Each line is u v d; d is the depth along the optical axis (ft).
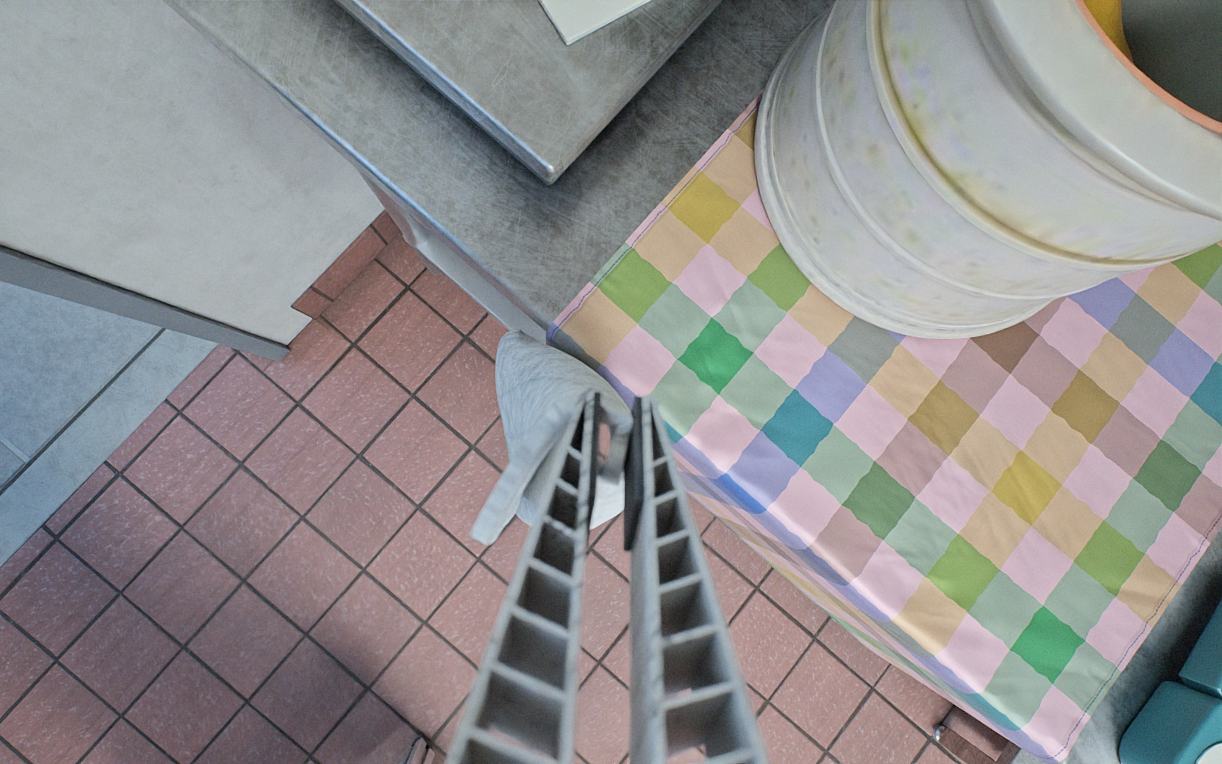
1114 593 1.492
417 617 4.100
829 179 1.264
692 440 1.441
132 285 2.620
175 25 1.970
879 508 1.462
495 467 4.235
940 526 1.471
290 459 4.121
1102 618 1.483
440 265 3.668
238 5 1.449
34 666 3.872
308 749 3.962
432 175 1.450
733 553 4.314
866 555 1.445
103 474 4.016
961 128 0.937
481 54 1.242
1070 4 0.731
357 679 4.032
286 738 3.961
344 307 4.246
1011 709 1.439
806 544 1.439
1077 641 1.473
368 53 1.465
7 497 3.954
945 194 1.034
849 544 1.443
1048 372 1.531
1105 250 0.990
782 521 1.439
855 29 1.106
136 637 3.937
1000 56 0.828
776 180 1.437
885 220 1.191
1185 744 1.347
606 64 1.263
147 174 2.284
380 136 1.448
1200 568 1.521
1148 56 1.357
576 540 0.393
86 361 4.064
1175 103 0.764
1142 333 1.563
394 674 4.049
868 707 4.292
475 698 0.312
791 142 1.360
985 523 1.481
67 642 3.906
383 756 3.998
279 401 4.149
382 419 4.195
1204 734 1.346
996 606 1.464
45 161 1.937
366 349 4.234
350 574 4.085
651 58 1.274
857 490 1.462
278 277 3.505
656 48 1.276
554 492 0.432
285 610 4.030
